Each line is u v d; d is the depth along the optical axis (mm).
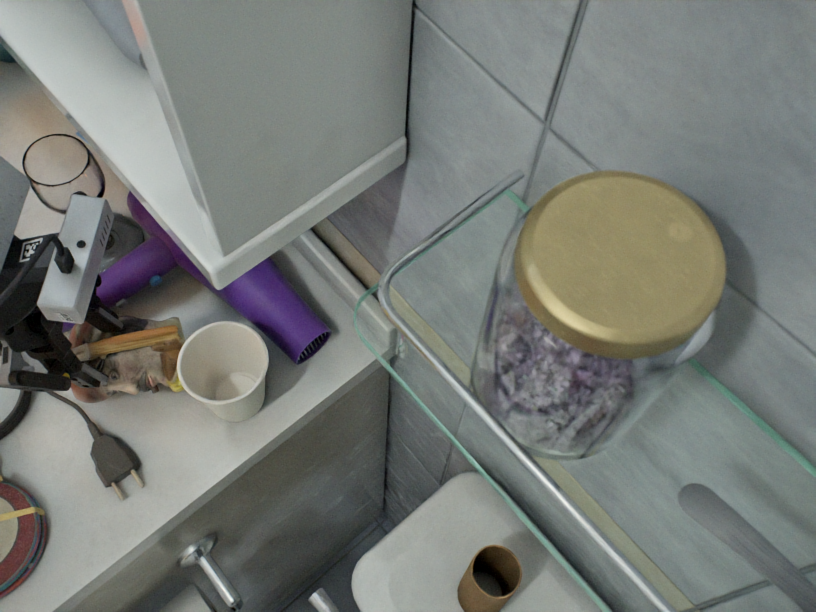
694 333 312
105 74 586
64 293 589
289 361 862
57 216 929
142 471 811
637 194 325
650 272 310
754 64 320
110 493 802
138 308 884
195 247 530
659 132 379
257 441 825
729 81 333
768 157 340
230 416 806
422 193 613
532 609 814
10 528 765
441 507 853
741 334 421
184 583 1023
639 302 305
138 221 872
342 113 500
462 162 537
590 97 401
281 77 437
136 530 788
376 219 719
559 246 314
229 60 402
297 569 1442
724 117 345
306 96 464
